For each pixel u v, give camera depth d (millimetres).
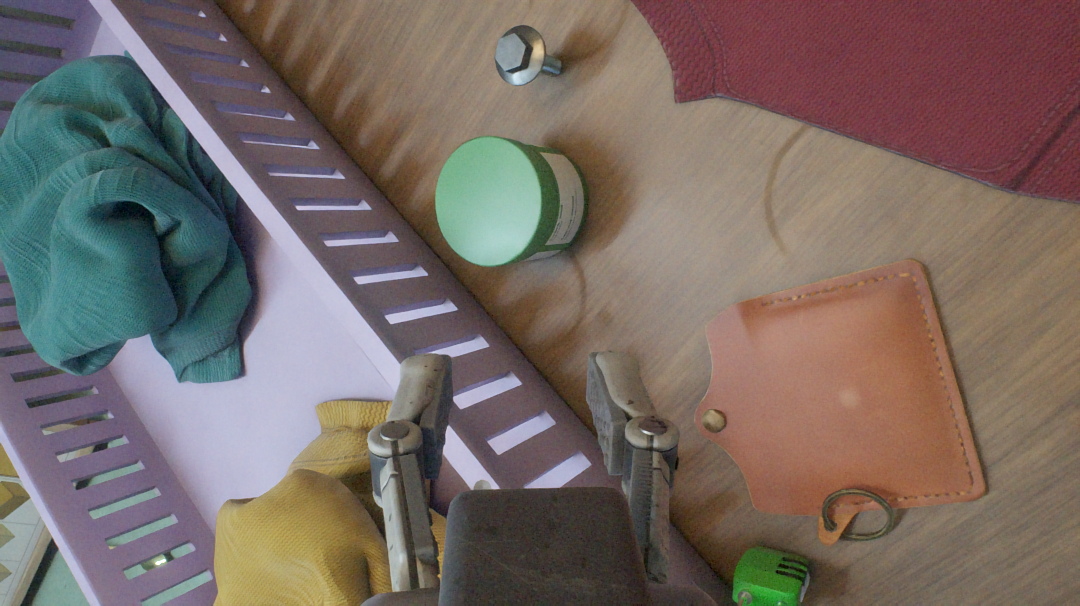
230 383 543
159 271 463
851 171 309
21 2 521
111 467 567
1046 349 280
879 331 305
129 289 445
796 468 329
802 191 321
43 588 865
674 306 358
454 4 404
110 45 572
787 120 320
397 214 435
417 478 140
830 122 308
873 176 305
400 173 439
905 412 303
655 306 364
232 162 359
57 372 776
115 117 476
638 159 359
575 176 366
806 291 322
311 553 357
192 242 464
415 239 425
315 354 490
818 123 311
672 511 373
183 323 490
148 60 385
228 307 498
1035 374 283
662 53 346
